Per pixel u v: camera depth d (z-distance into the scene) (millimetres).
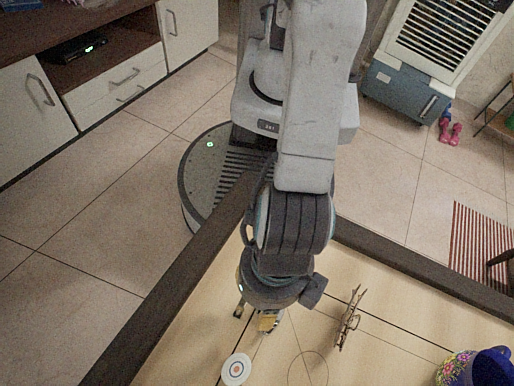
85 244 1001
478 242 1597
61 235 993
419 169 1782
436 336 560
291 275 309
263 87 665
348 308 504
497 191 1912
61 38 893
